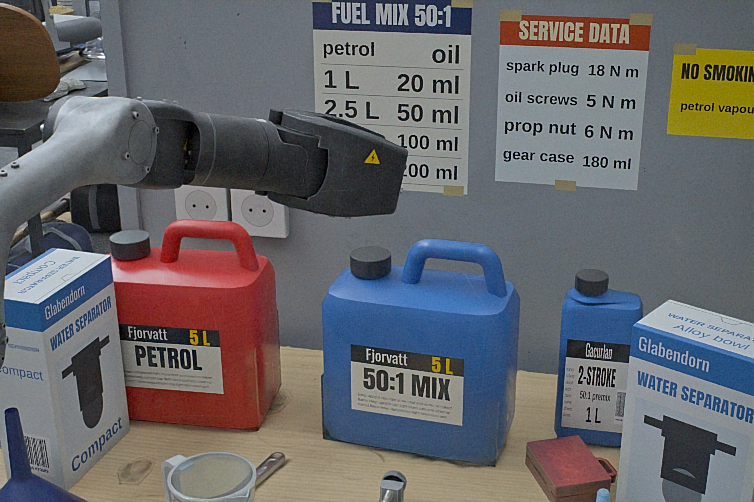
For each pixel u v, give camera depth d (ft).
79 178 2.549
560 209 4.824
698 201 4.662
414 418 4.228
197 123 2.935
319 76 4.855
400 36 4.699
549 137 4.710
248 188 3.104
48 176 2.432
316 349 5.396
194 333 4.334
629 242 4.805
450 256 4.127
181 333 4.344
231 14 4.845
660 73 4.498
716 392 3.419
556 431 4.411
